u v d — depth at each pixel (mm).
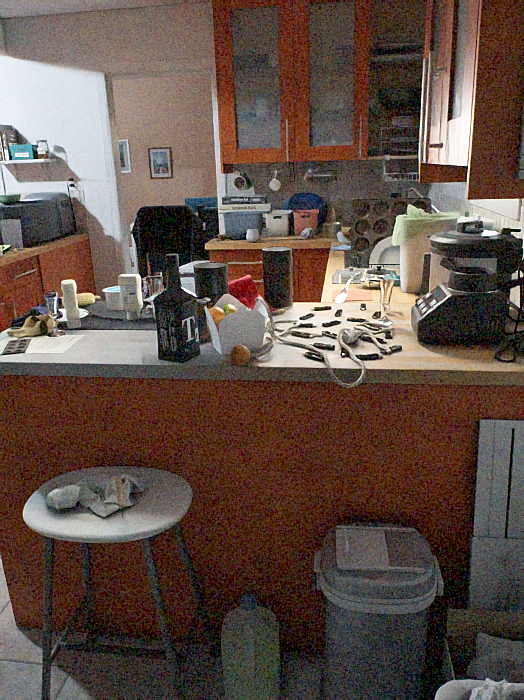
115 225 4237
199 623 1687
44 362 1470
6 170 4236
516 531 1385
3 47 3917
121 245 4285
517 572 1397
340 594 1274
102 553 1654
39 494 1398
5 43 3939
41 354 1533
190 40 3776
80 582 1702
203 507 1553
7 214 3552
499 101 1022
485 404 1347
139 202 7309
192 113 6872
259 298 1519
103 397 1487
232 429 1464
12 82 4025
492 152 1050
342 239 3433
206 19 3722
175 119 6921
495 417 1354
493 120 1033
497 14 980
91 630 1702
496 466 1366
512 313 1770
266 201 4002
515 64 1000
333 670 1376
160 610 1318
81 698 1548
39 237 3710
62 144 4116
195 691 1560
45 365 1470
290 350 1496
